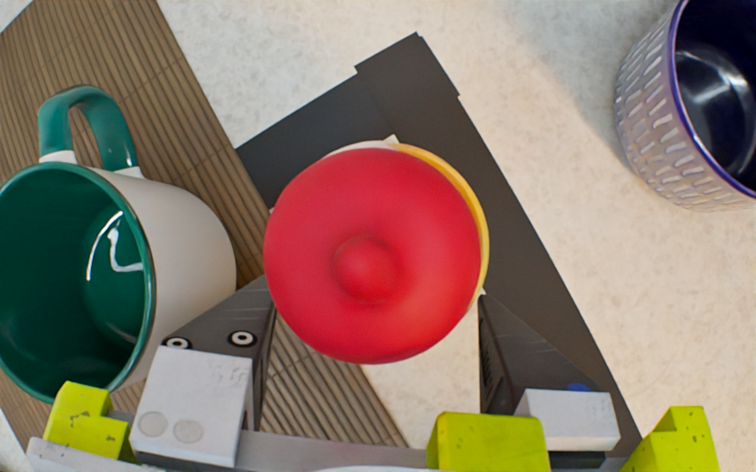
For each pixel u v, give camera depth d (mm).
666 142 206
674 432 132
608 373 265
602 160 266
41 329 225
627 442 264
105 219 271
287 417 274
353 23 275
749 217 260
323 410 272
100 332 266
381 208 134
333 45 276
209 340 159
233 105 280
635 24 265
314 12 277
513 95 270
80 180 216
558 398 144
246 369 138
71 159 199
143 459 123
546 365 169
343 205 135
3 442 292
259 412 168
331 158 143
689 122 184
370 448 131
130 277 273
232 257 265
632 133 235
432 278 134
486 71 271
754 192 181
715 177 188
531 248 268
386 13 274
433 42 272
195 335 160
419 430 272
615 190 266
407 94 273
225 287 254
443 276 135
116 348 263
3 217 198
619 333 265
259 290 189
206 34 281
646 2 264
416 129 273
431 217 135
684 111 184
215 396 131
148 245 184
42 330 225
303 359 273
